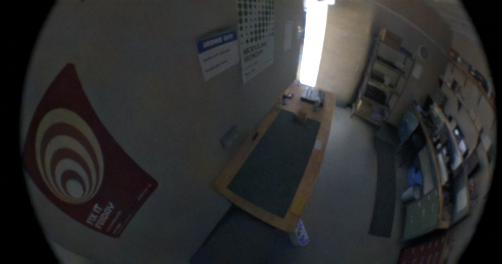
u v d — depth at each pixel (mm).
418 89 1344
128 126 300
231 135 827
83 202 115
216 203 1051
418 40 802
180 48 371
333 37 1883
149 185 421
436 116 994
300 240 877
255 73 872
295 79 1876
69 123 91
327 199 1467
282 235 1219
